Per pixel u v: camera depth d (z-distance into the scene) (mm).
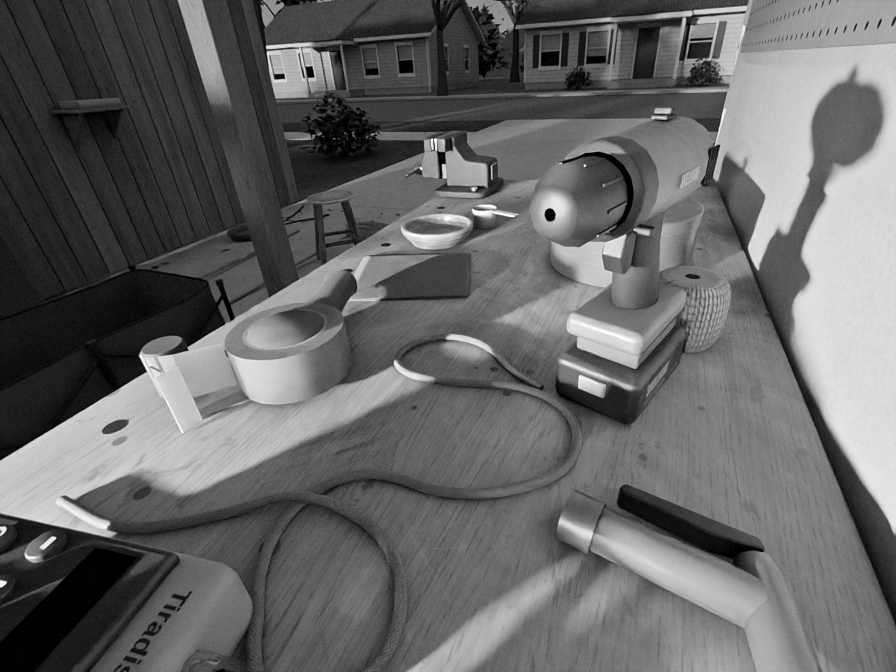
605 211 225
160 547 287
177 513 309
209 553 281
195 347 501
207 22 1235
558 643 229
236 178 1477
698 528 259
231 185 3911
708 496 301
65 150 2763
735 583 224
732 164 932
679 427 358
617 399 353
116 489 329
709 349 452
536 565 265
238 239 3654
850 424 320
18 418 1101
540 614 241
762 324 489
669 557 238
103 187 2988
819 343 391
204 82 1336
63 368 1174
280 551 280
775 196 598
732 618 223
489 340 485
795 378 426
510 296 576
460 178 1045
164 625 196
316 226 3069
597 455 337
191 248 3585
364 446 356
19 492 331
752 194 720
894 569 250
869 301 326
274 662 227
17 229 2606
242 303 2661
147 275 1695
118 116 2892
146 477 338
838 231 396
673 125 289
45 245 2741
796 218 505
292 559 275
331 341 399
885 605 238
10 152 2526
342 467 338
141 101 3127
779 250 541
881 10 317
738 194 821
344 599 253
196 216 3646
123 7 2938
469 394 407
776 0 648
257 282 2926
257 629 235
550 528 286
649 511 275
